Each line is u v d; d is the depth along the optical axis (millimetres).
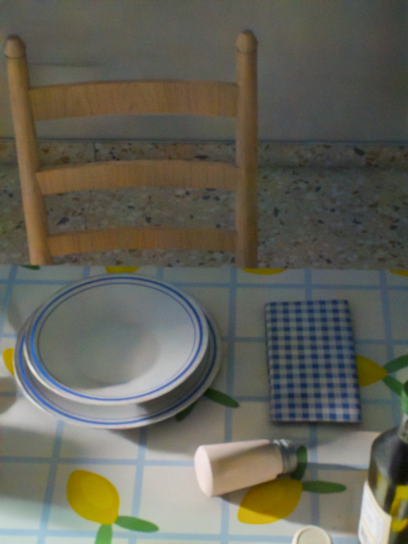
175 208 2851
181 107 1729
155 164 1781
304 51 2735
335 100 2828
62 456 1362
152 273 1585
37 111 1719
